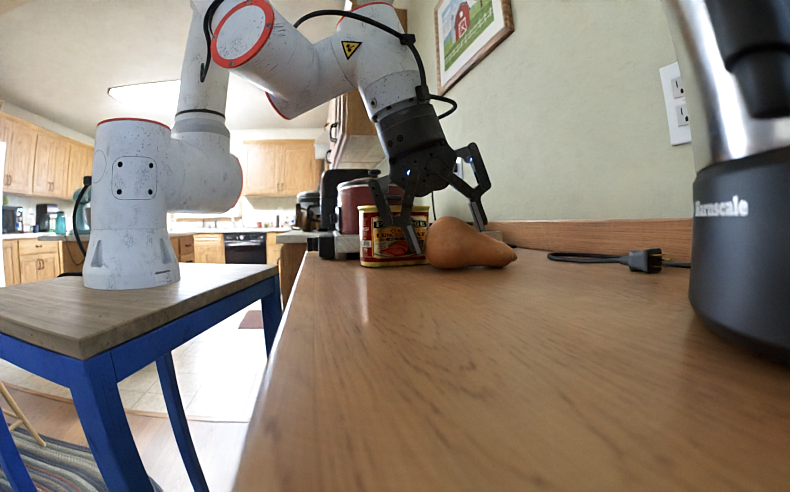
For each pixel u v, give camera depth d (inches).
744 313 3.65
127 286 12.48
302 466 2.75
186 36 81.53
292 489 2.39
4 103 72.55
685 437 2.52
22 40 47.95
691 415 2.87
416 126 14.95
